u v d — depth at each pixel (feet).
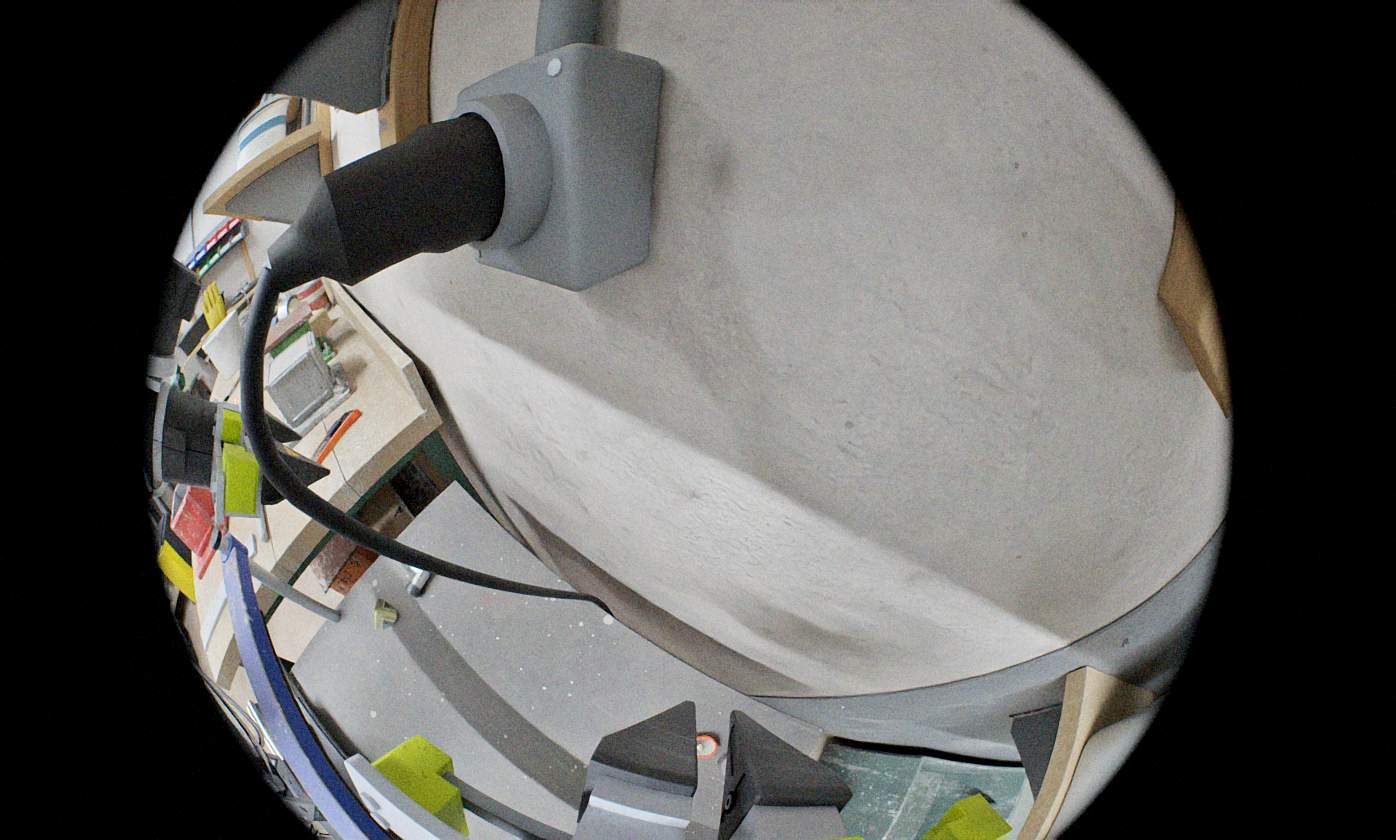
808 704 1.524
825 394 0.365
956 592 0.422
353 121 0.423
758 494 0.544
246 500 0.199
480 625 1.026
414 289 0.839
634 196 0.284
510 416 0.949
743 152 0.238
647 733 0.237
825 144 0.199
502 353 0.727
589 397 0.632
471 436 1.465
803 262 0.285
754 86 0.187
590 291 0.454
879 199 0.209
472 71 0.246
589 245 0.274
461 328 0.783
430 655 0.888
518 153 0.181
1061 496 0.234
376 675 0.745
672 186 0.295
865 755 1.717
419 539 1.196
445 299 0.739
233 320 1.069
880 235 0.229
